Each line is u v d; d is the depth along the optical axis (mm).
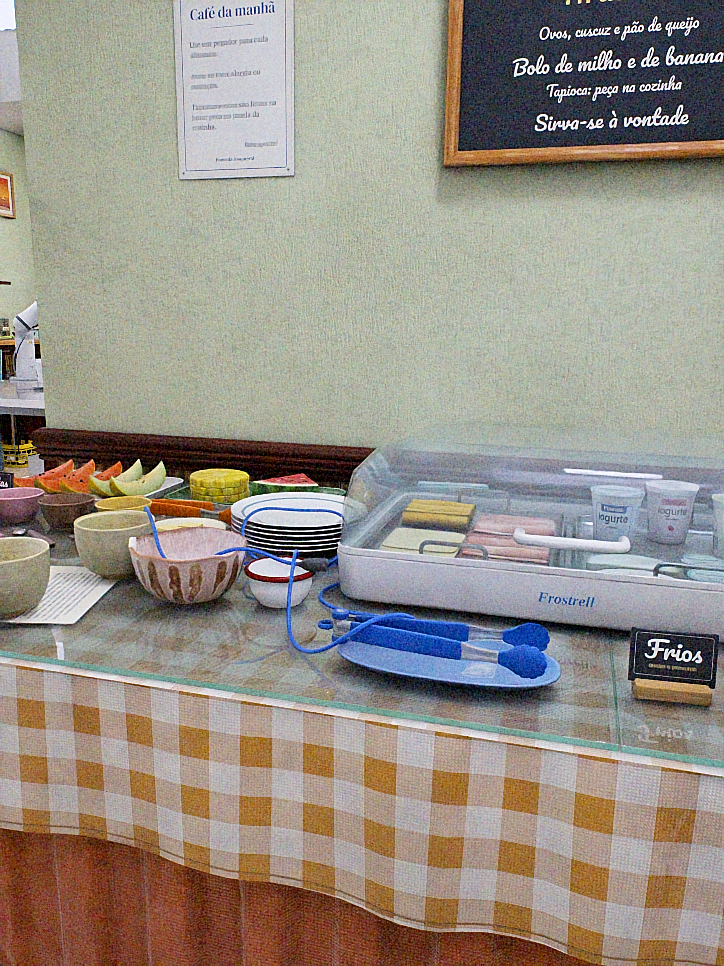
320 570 807
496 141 1174
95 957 756
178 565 770
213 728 641
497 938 635
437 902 609
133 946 756
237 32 1259
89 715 680
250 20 1250
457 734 583
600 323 1204
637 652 637
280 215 1307
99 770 690
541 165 1180
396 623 690
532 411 1261
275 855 655
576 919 583
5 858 764
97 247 1411
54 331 1473
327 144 1261
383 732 599
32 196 1426
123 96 1338
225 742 639
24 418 5892
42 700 686
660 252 1160
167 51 1301
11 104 4891
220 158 1311
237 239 1336
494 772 584
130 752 676
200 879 714
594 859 568
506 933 611
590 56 1116
